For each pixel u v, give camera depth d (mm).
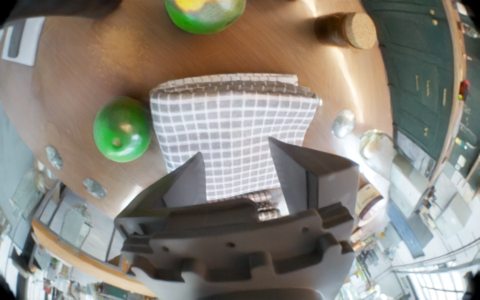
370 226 706
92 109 176
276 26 165
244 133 167
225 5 97
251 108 147
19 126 124
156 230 55
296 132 186
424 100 782
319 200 57
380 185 436
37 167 635
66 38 104
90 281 5256
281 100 144
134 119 147
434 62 449
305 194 66
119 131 137
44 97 133
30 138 152
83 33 113
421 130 1006
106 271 508
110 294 2455
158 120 143
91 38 123
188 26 113
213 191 202
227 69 190
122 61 155
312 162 66
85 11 70
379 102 248
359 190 397
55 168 207
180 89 145
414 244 2006
